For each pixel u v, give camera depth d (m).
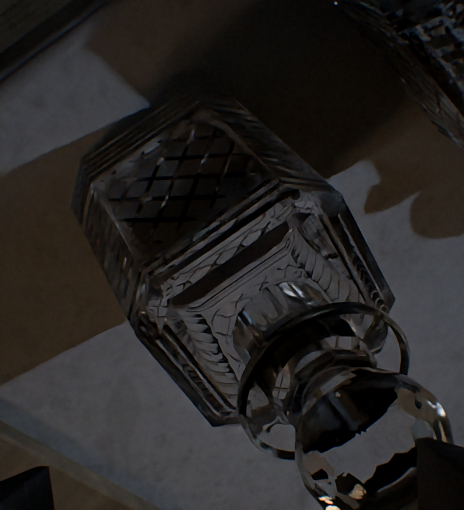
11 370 0.276
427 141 0.293
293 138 0.273
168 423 0.313
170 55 0.244
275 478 0.351
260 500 0.354
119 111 0.246
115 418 0.303
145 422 0.309
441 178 0.304
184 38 0.243
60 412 0.292
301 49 0.258
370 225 0.302
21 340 0.272
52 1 0.964
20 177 0.245
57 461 0.292
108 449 0.309
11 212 0.249
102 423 0.302
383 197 0.298
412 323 0.335
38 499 0.103
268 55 0.255
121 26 0.234
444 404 0.368
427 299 0.332
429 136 0.293
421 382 0.355
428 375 0.354
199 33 0.244
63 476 0.294
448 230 0.318
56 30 0.234
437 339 0.345
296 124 0.270
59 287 0.268
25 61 0.233
